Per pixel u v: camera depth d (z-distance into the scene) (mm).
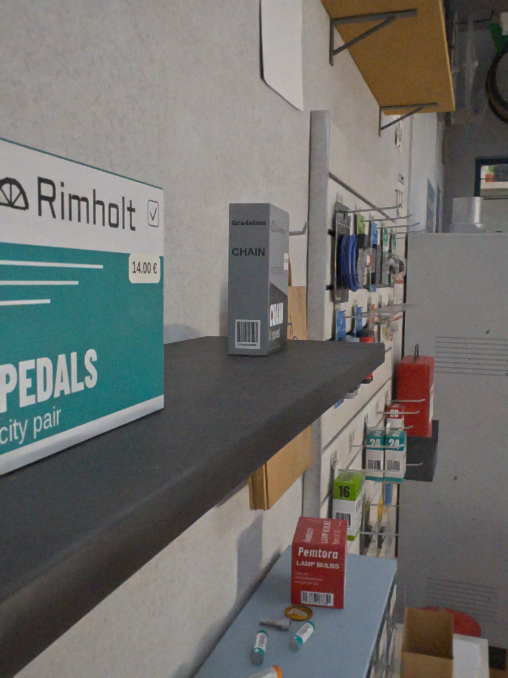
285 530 1102
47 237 225
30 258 216
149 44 592
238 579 884
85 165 246
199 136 704
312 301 1169
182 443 254
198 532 746
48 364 228
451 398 2658
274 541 1042
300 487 1188
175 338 668
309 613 854
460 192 5279
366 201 1604
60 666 501
